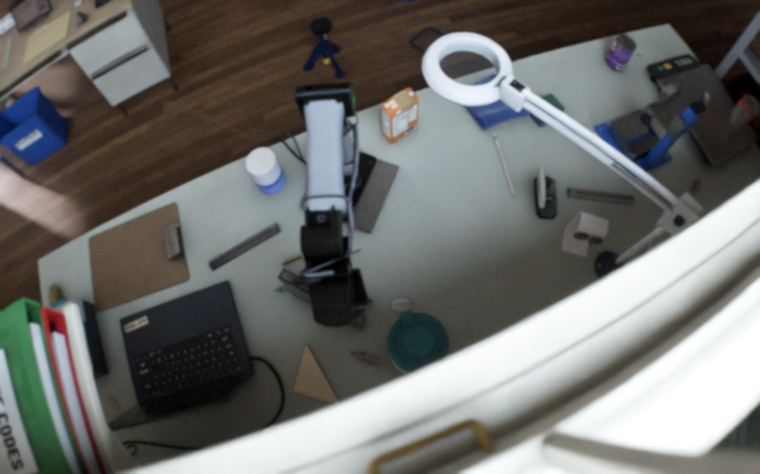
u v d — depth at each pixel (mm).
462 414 370
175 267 1077
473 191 1142
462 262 1080
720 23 2590
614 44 1214
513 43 2404
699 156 1184
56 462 386
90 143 2228
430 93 1246
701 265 411
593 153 815
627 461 175
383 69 2333
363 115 1222
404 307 1041
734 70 2418
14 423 393
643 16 2542
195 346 996
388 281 1066
